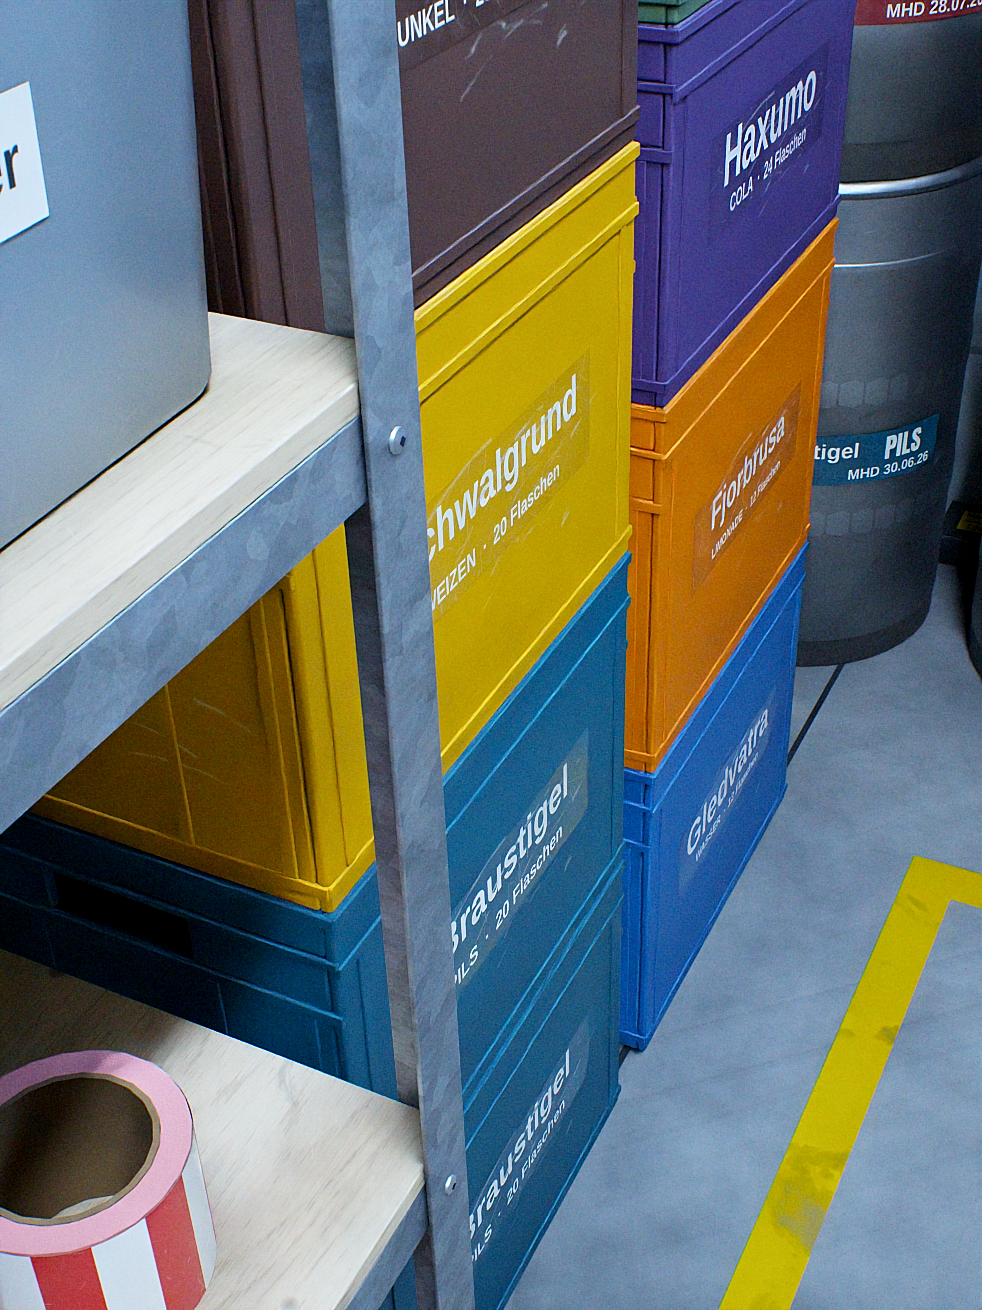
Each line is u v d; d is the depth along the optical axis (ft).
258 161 2.146
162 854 2.989
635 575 4.085
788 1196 4.625
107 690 1.520
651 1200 4.630
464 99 2.602
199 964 3.124
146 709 2.789
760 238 4.149
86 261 1.522
